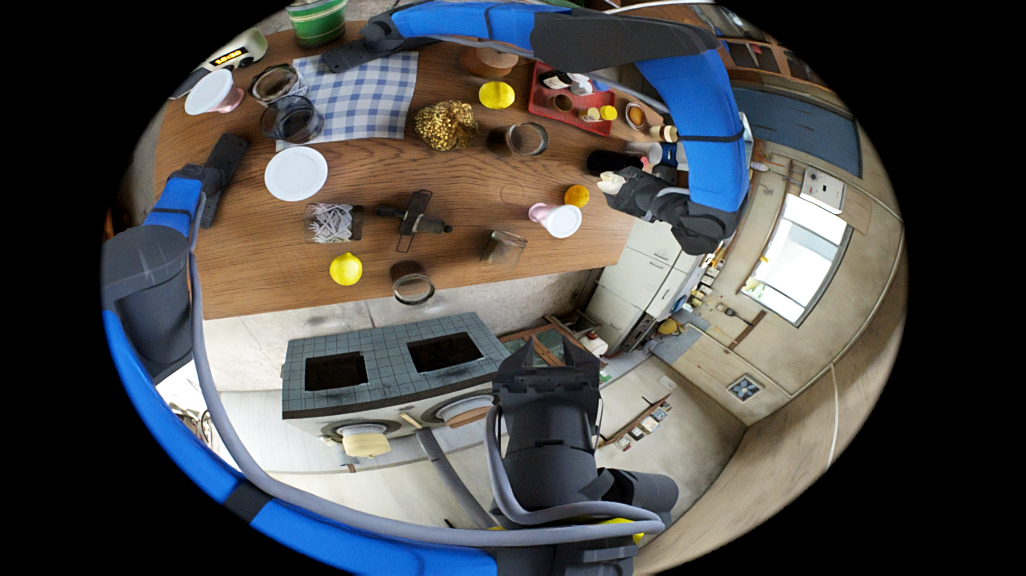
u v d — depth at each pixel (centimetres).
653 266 160.6
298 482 47.5
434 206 41.2
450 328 144.4
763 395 102.1
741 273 135.3
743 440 86.6
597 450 115.4
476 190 43.0
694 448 100.3
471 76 26.5
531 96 32.0
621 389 174.3
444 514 59.6
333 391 82.7
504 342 173.6
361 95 21.5
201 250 19.5
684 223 22.5
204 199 12.2
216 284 24.3
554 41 7.6
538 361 158.1
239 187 19.8
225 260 24.0
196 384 60.5
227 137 12.3
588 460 8.5
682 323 190.4
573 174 50.8
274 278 32.1
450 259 50.2
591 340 195.5
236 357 84.3
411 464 94.2
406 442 110.5
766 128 72.9
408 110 27.2
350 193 32.1
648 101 13.1
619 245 79.1
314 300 39.3
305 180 20.8
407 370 106.9
